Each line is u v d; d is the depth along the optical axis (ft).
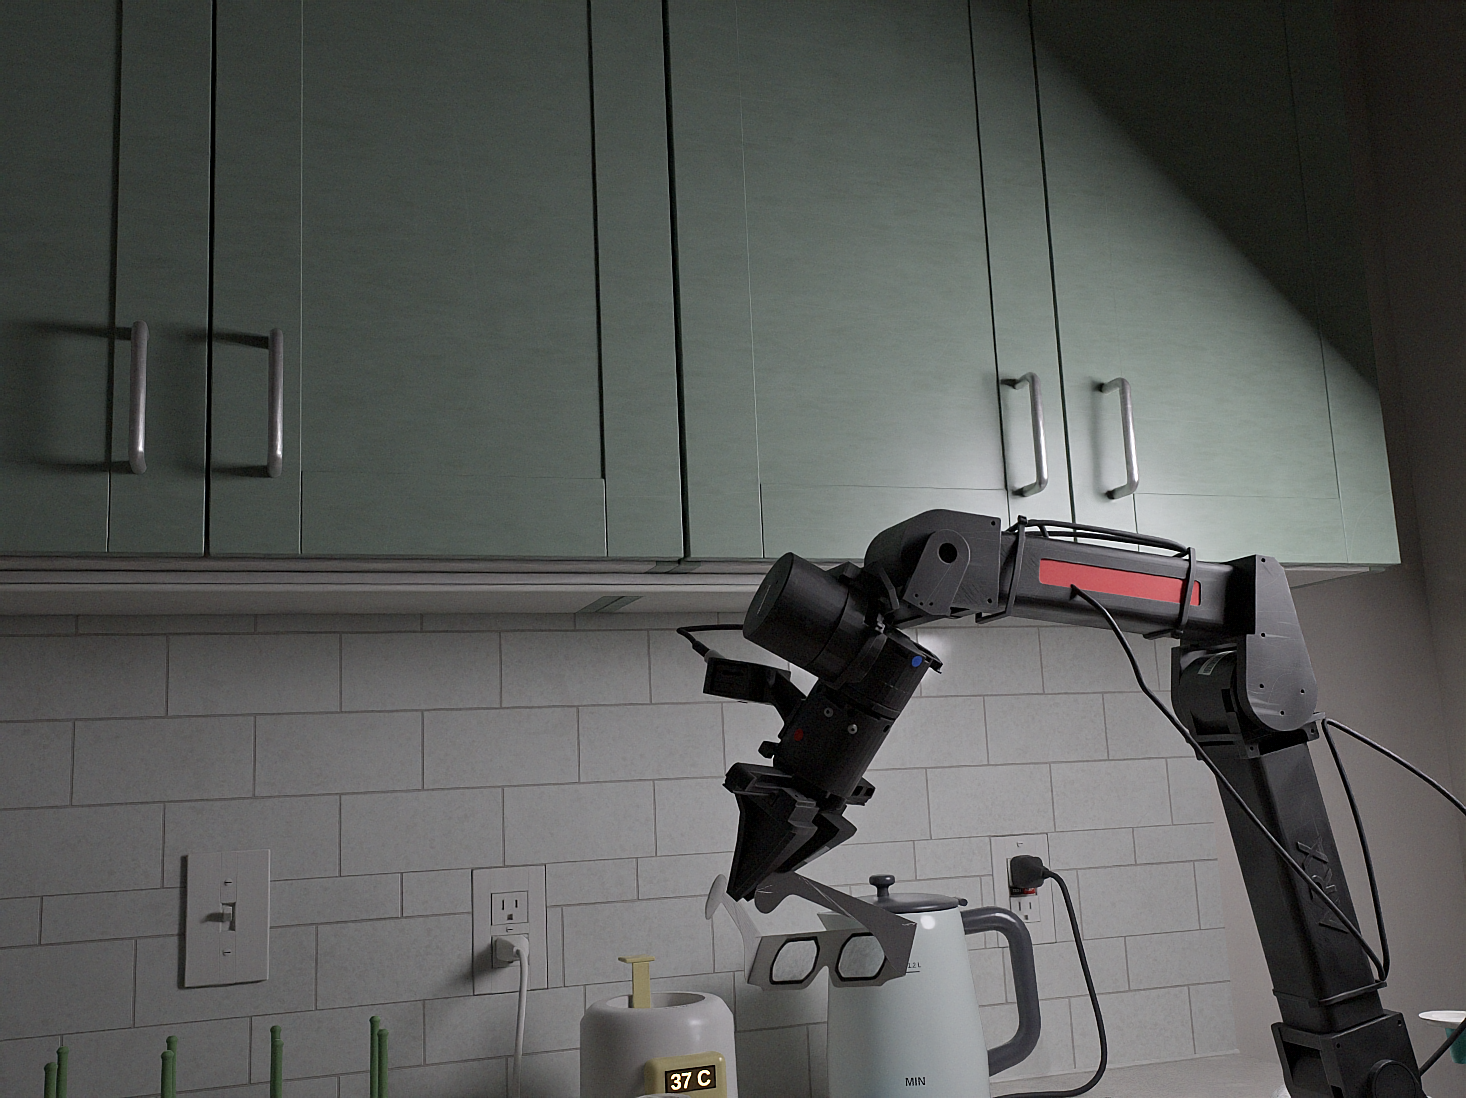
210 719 4.197
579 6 3.832
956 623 5.046
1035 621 5.151
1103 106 4.344
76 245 3.309
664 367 3.722
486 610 4.445
